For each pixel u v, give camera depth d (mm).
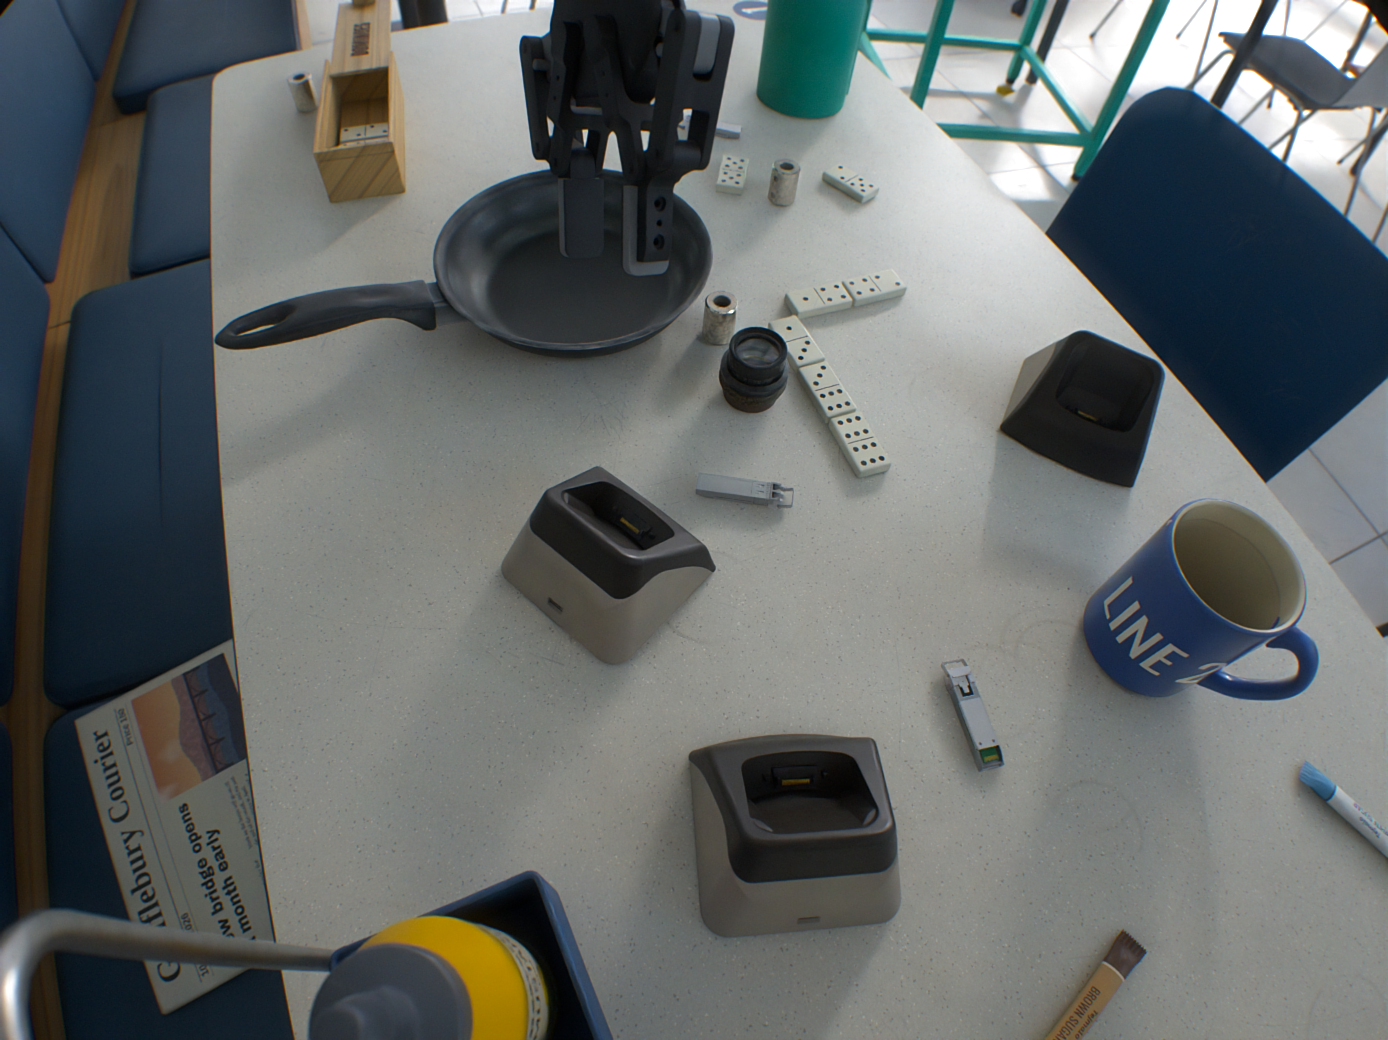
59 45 1034
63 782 628
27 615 757
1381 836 376
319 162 579
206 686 675
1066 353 493
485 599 433
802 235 620
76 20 1117
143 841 600
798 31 645
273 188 622
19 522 725
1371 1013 332
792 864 320
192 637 709
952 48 2381
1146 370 483
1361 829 381
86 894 581
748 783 366
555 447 492
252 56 1298
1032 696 422
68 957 554
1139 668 404
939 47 1651
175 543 758
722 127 684
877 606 446
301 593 428
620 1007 332
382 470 475
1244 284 686
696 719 404
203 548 757
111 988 545
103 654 692
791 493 484
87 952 145
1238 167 659
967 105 2178
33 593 771
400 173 608
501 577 441
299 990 325
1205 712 421
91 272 1040
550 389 517
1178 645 372
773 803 359
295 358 520
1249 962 350
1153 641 384
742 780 348
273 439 483
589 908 353
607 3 289
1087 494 498
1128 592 396
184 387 868
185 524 771
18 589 701
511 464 483
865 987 341
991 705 418
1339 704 428
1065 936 356
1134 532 485
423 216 607
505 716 399
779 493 471
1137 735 412
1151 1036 332
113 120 1263
